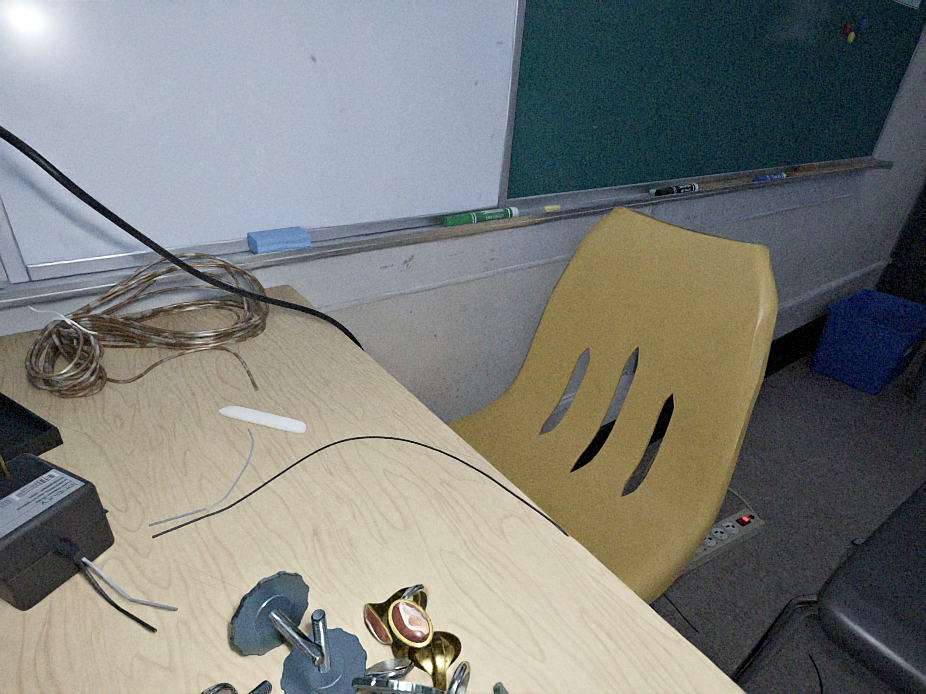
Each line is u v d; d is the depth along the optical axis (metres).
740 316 0.626
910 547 0.683
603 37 0.806
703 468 0.663
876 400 1.861
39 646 0.235
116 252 0.524
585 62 0.806
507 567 0.286
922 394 1.841
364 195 0.660
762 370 0.616
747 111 1.135
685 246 0.687
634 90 0.896
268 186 0.585
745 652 1.009
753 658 0.756
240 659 0.235
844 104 1.405
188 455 0.351
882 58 1.427
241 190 0.570
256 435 0.373
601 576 0.285
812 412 1.769
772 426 1.683
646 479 0.730
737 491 1.406
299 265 0.661
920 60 1.622
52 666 0.228
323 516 0.311
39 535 0.243
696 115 1.031
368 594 0.267
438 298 0.842
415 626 0.226
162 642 0.240
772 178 1.208
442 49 0.641
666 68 0.922
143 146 0.501
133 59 0.470
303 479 0.337
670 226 0.707
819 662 1.000
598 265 0.783
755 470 1.487
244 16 0.506
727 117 1.099
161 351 0.469
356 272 0.715
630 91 0.891
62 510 0.251
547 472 0.791
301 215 0.622
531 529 0.311
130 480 0.328
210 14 0.489
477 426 0.863
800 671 0.982
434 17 0.619
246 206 0.580
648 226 0.727
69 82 0.451
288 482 0.334
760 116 1.175
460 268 0.825
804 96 1.257
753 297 0.614
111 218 0.327
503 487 0.339
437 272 0.801
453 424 0.858
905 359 1.929
